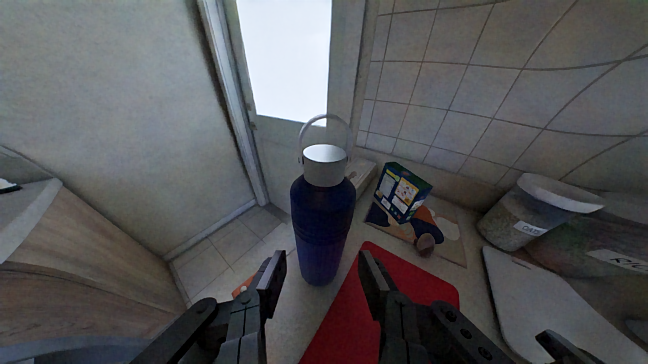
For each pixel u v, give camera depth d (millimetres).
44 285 339
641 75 188
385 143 501
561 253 238
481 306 217
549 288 215
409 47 334
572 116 225
